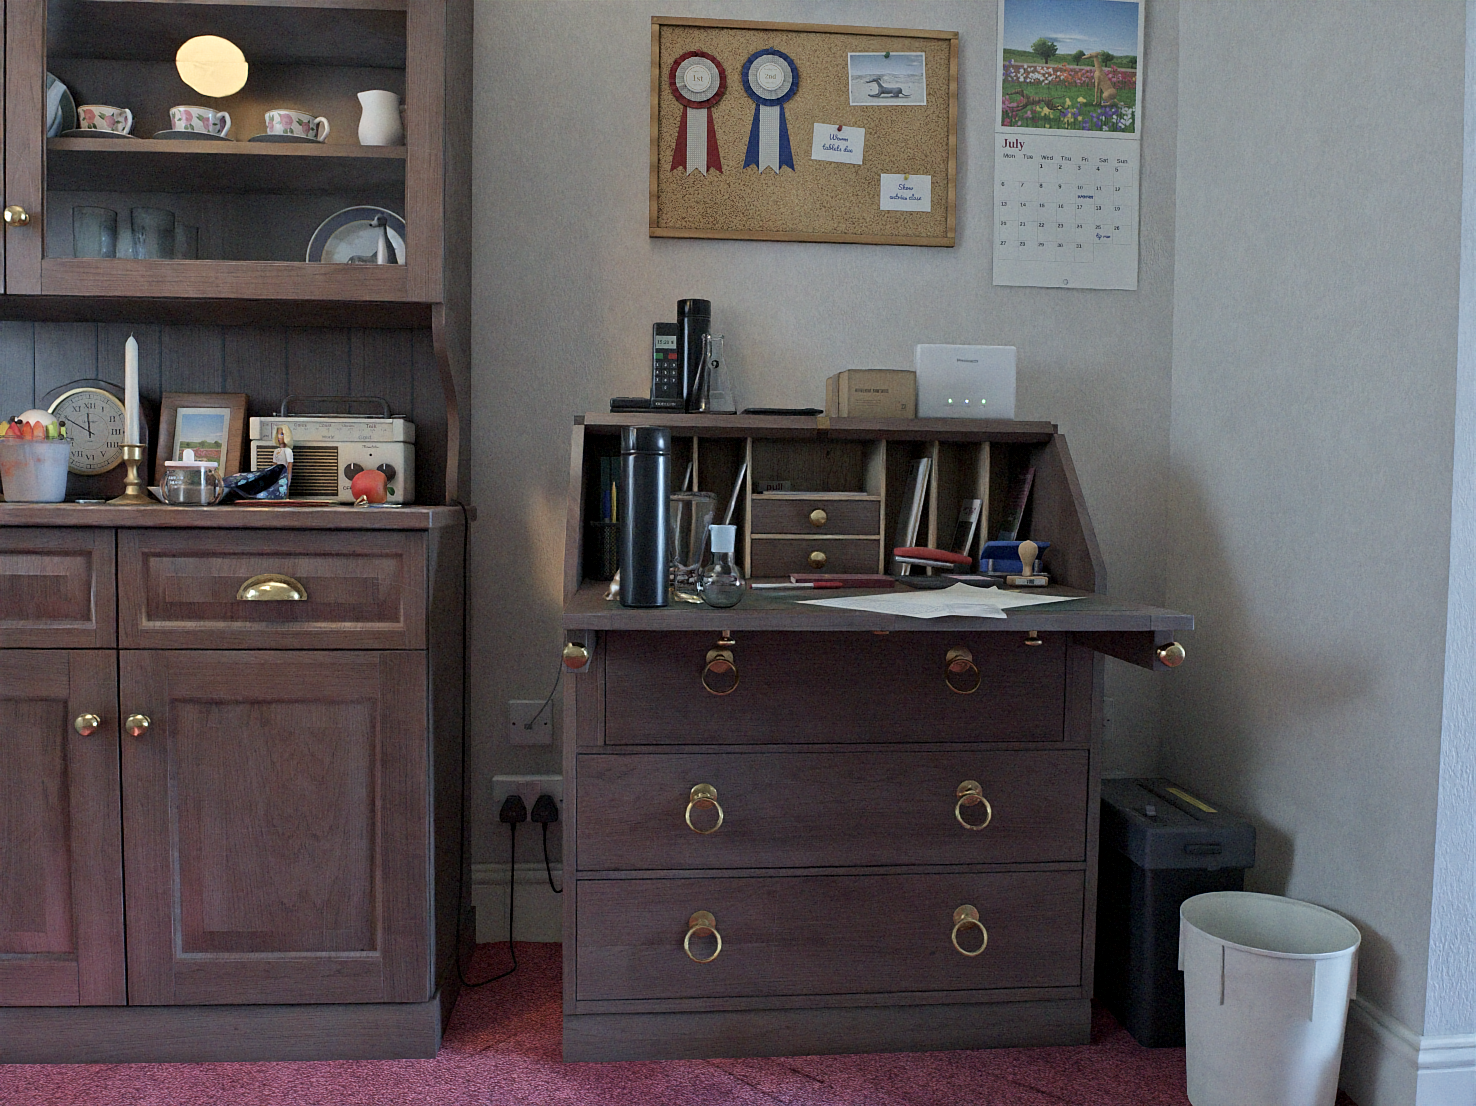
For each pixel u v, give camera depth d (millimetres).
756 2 2110
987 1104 1591
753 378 2145
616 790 1680
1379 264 1579
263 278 1741
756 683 1690
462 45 1919
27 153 1700
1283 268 1823
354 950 1687
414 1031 1697
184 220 1996
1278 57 1834
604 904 1687
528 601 2129
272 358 2021
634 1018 1706
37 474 1753
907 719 1713
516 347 2103
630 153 2104
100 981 1648
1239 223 1961
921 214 2147
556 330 2108
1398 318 1538
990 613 1393
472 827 2141
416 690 1667
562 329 2109
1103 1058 1725
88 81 1969
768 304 2140
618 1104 1581
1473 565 1439
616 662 1670
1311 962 1458
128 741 1634
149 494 1927
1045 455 1947
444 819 1822
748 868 1706
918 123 2138
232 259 2007
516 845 2150
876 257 2154
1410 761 1506
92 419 1908
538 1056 1715
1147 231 2198
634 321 2120
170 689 1636
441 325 1788
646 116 2103
